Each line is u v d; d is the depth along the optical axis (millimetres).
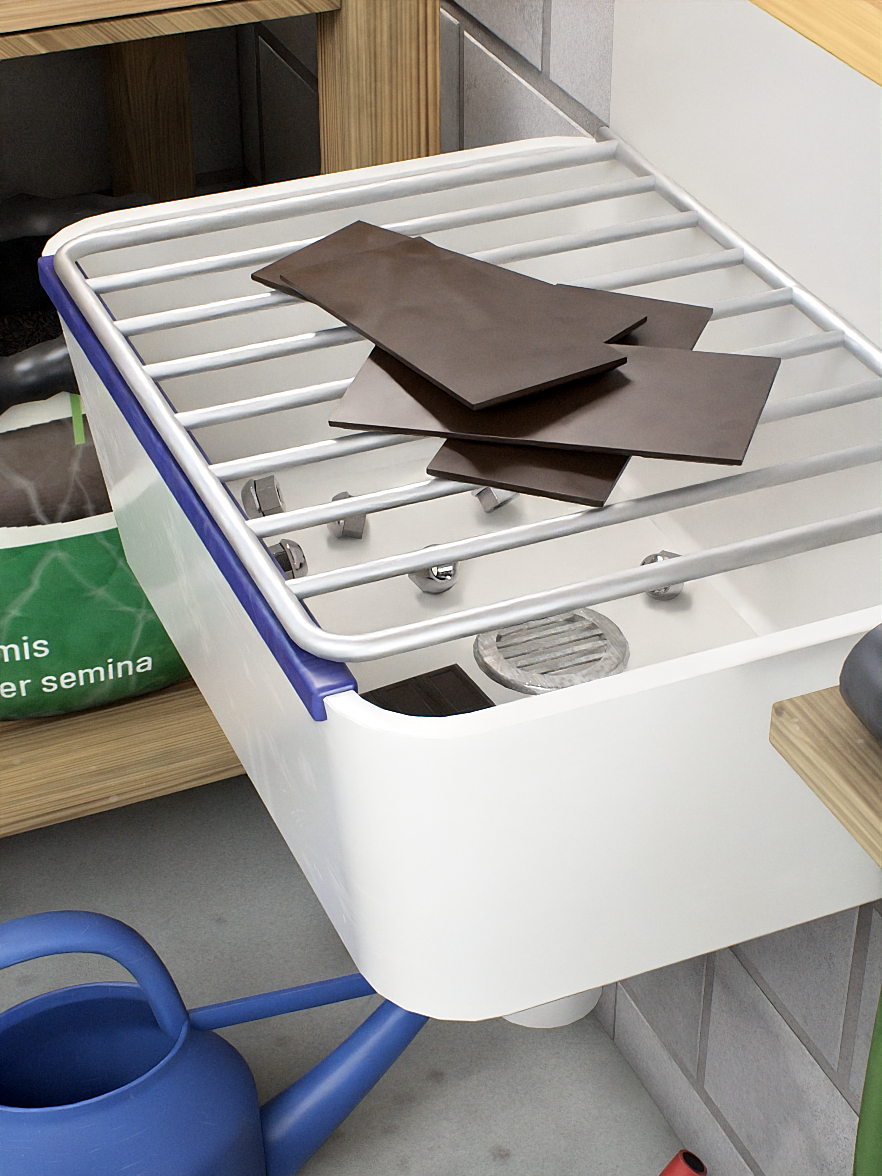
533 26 1320
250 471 917
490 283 1002
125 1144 1272
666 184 1137
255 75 1838
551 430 906
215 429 1200
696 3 1109
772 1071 1338
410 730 791
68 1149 1261
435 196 1196
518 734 800
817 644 836
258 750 979
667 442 891
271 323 1188
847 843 927
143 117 1758
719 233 1093
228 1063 1334
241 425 1205
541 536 877
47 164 1850
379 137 1283
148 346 1166
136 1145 1275
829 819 911
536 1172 1479
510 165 1157
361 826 840
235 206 1154
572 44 1278
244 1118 1329
